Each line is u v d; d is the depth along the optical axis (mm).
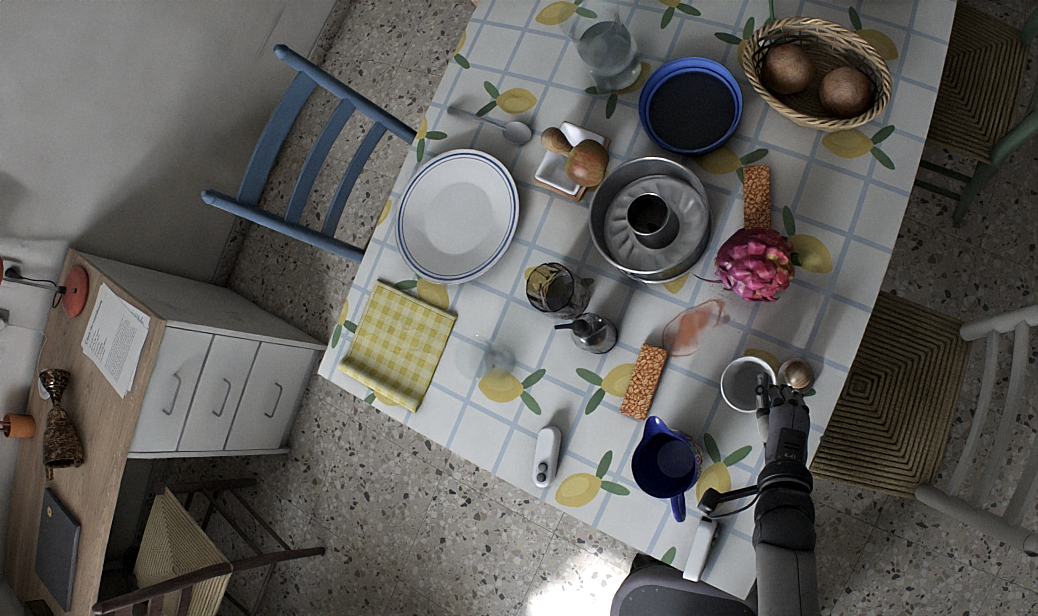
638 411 1032
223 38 2002
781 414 736
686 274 1050
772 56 992
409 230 1236
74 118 1628
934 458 1122
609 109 1142
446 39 2228
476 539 1913
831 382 943
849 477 1180
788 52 978
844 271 958
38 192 1604
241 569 1745
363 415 2119
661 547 999
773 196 1016
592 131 1108
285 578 2151
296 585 2130
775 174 1019
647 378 1035
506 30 1247
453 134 1253
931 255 1562
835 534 1553
